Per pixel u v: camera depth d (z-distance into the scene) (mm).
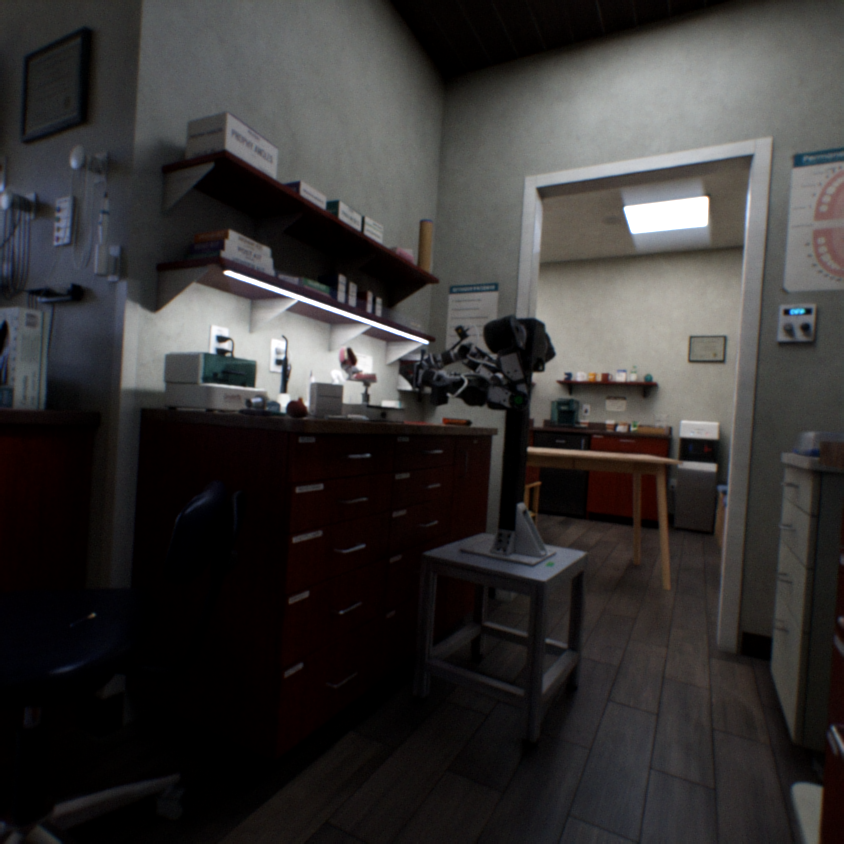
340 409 1399
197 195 1571
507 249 2732
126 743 1389
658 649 2215
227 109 1647
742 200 4179
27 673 778
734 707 1774
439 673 1637
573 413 5649
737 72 2263
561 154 2610
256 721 1233
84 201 1494
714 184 3945
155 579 1411
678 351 5403
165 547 1394
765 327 2199
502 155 2754
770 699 1845
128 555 1448
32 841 917
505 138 2748
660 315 5488
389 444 1562
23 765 928
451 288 2876
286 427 1207
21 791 928
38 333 1347
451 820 1192
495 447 2742
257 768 1268
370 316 1970
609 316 5725
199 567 935
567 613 2578
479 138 2817
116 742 1391
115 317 1413
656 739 1560
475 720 1599
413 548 1738
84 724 1435
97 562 1433
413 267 2233
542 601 1463
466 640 1905
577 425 5390
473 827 1176
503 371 1569
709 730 1625
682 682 1933
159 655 1397
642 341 5565
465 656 2033
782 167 2182
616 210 4517
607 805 1271
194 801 1201
